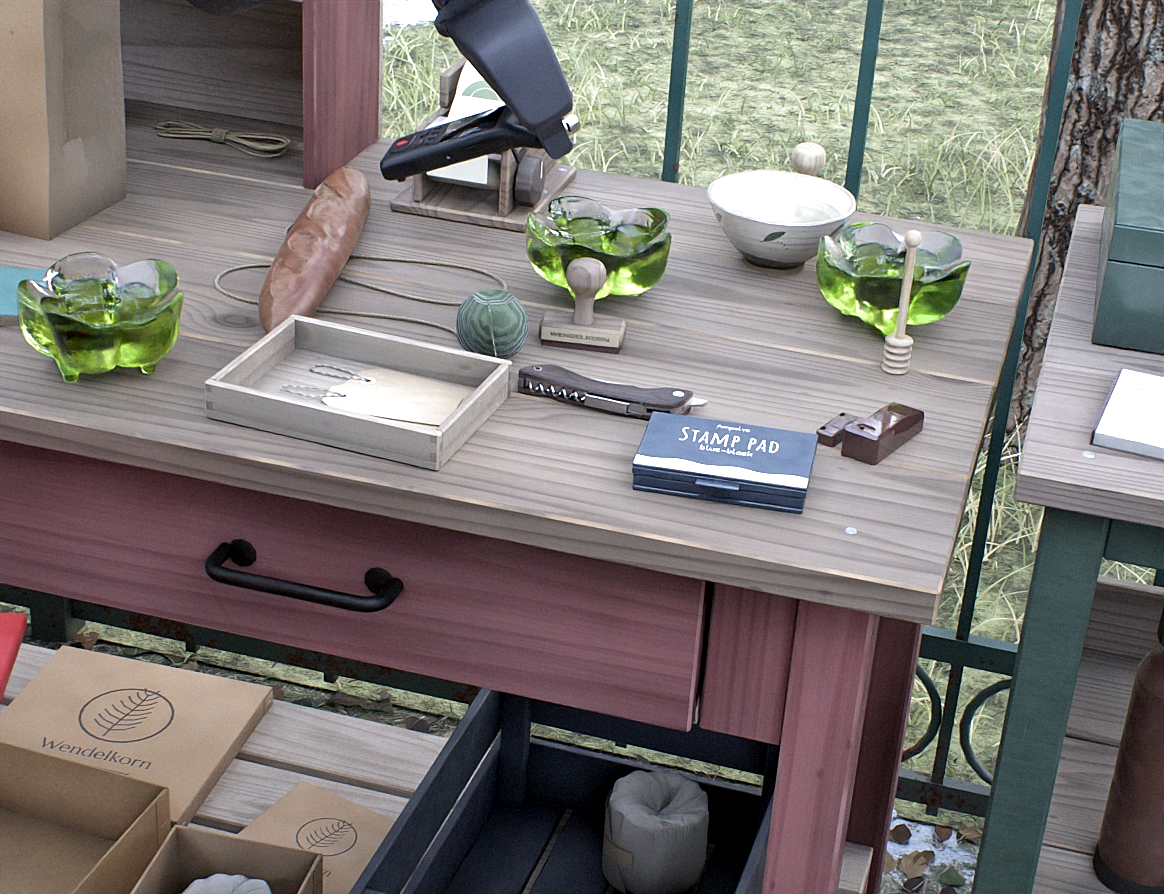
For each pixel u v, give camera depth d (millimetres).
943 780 2376
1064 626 1303
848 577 1240
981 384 1489
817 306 1597
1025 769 1359
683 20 2052
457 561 1351
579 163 4269
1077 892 1513
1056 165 3090
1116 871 1506
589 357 1489
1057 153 3084
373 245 1653
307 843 1916
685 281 1626
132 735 2048
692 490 1307
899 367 1491
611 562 1318
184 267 1590
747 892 1678
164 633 2598
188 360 1445
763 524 1286
